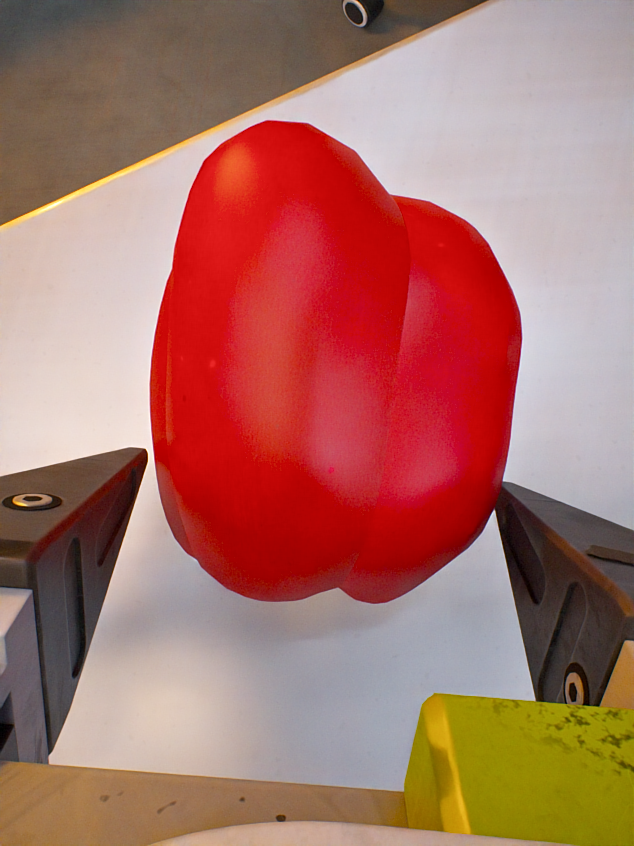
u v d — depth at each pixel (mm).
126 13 1120
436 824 56
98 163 1088
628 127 186
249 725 166
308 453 106
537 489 174
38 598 82
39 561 81
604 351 179
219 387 106
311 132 113
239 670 168
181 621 169
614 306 180
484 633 170
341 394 106
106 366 177
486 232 182
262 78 1109
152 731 166
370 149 185
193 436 111
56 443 174
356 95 186
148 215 182
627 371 178
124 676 168
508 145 185
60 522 91
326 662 168
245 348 104
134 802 66
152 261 180
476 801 55
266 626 169
